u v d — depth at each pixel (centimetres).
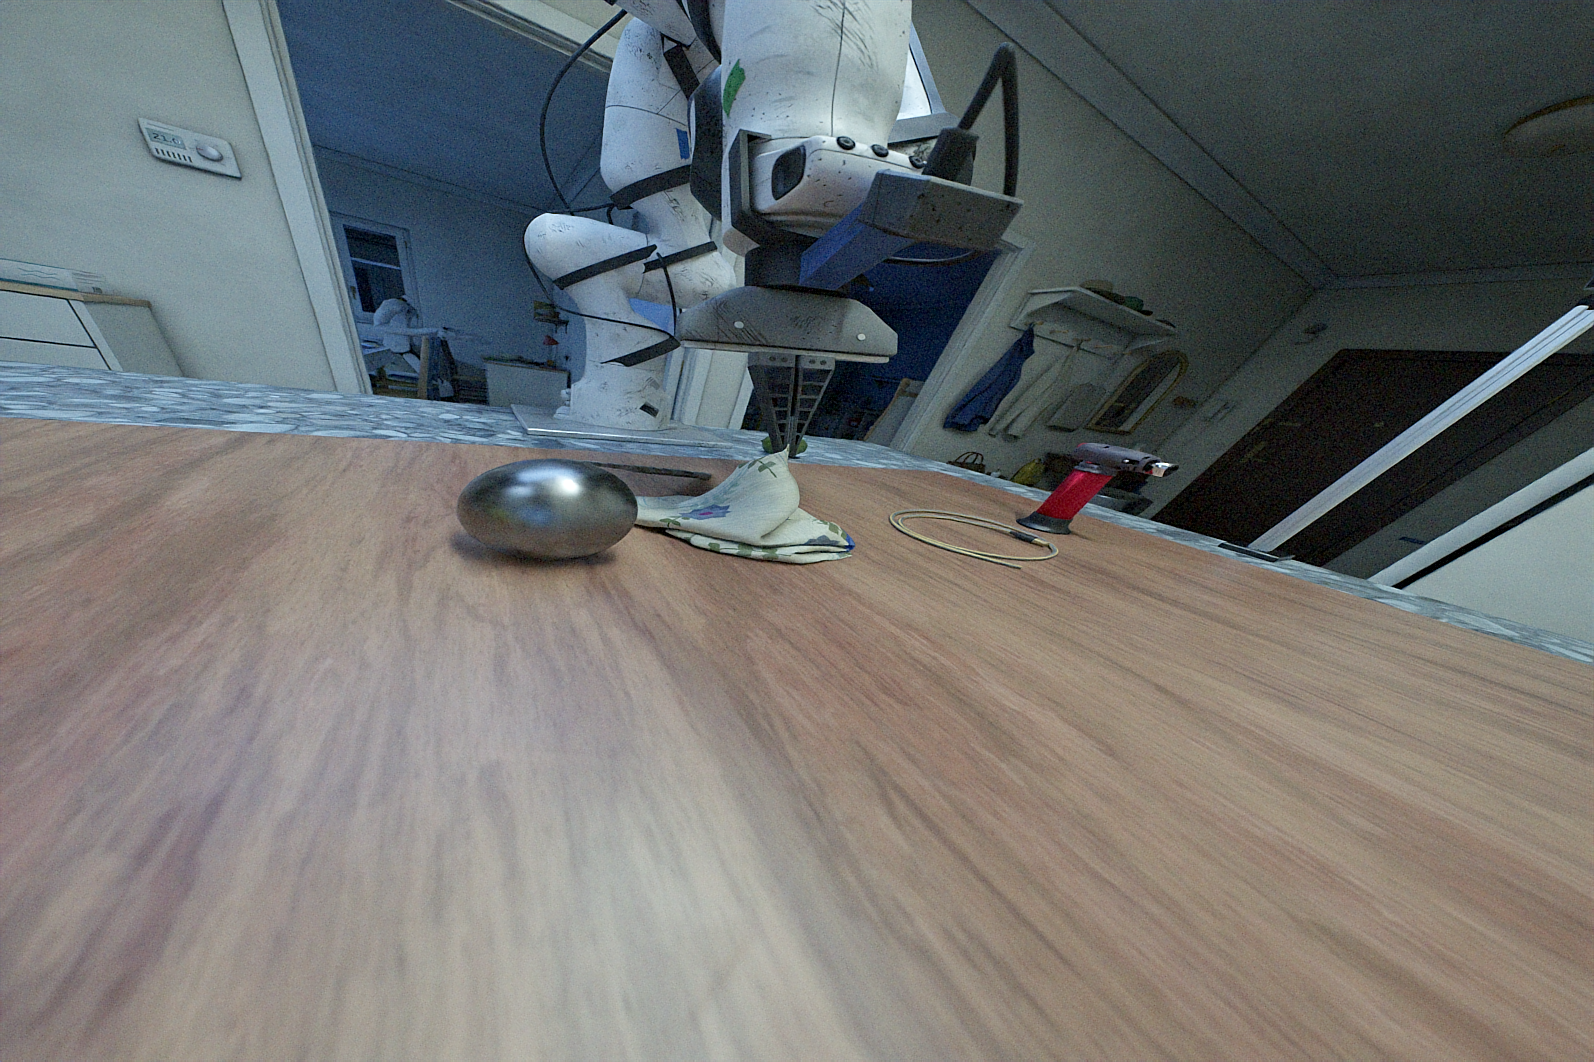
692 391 179.1
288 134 99.7
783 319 28.8
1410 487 271.5
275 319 120.6
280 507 27.9
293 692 14.8
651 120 48.5
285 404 56.8
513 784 12.9
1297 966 11.5
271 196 105.7
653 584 25.7
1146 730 19.8
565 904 10.3
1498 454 246.7
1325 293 291.8
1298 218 222.5
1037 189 174.7
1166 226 211.2
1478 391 45.7
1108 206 191.9
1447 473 259.6
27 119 87.7
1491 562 78.0
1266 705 23.4
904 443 250.2
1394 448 50.1
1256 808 16.4
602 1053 8.2
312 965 8.8
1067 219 189.0
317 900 9.7
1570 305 227.7
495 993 8.8
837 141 19.1
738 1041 8.7
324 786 12.1
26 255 98.7
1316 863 14.6
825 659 21.3
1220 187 204.1
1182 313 260.5
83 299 90.2
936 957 10.5
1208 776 17.7
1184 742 19.4
